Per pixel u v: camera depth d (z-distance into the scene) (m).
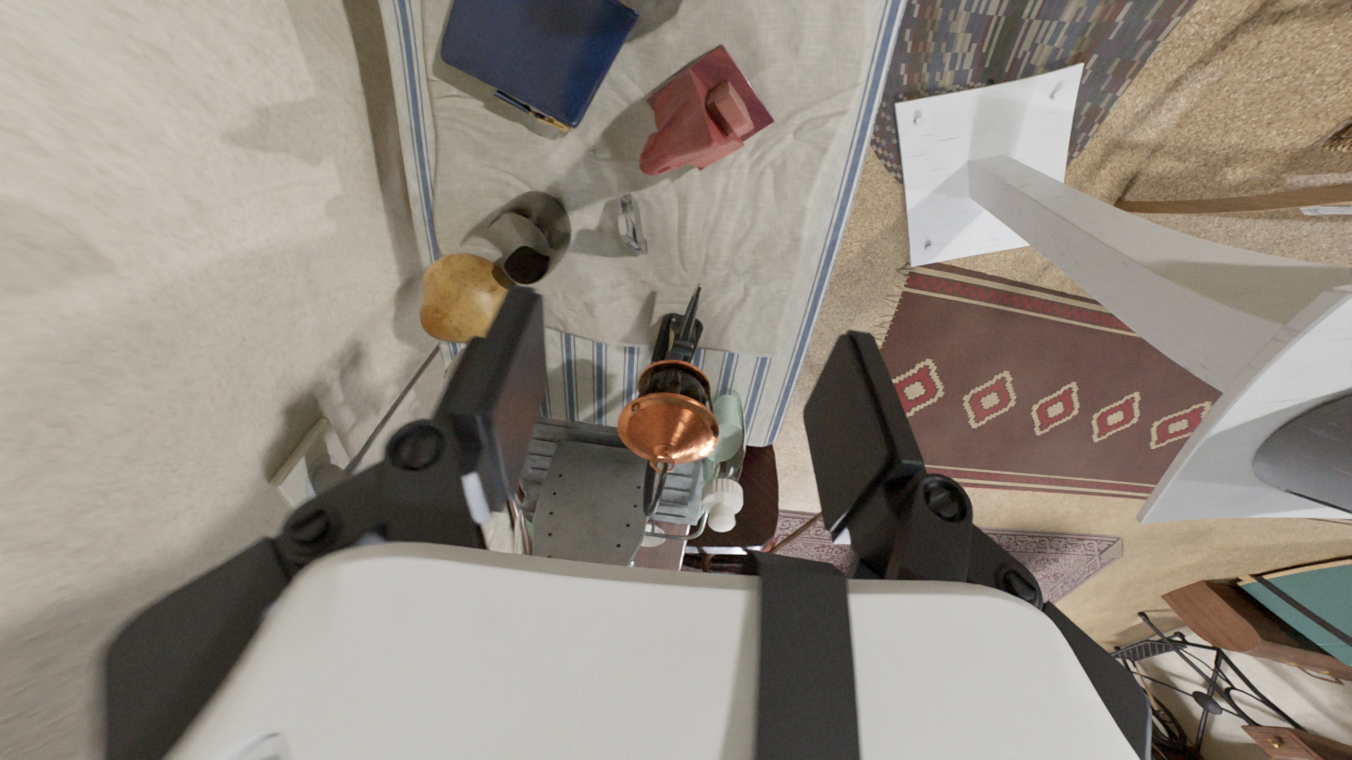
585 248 0.365
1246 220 0.996
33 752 0.223
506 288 0.364
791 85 0.275
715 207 0.337
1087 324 1.232
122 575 0.231
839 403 0.104
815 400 0.119
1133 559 2.048
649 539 1.024
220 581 0.056
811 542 2.079
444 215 0.355
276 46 0.271
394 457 0.070
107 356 0.212
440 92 0.290
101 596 0.226
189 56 0.230
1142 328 0.547
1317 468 0.353
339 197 0.367
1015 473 1.685
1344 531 1.732
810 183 0.316
